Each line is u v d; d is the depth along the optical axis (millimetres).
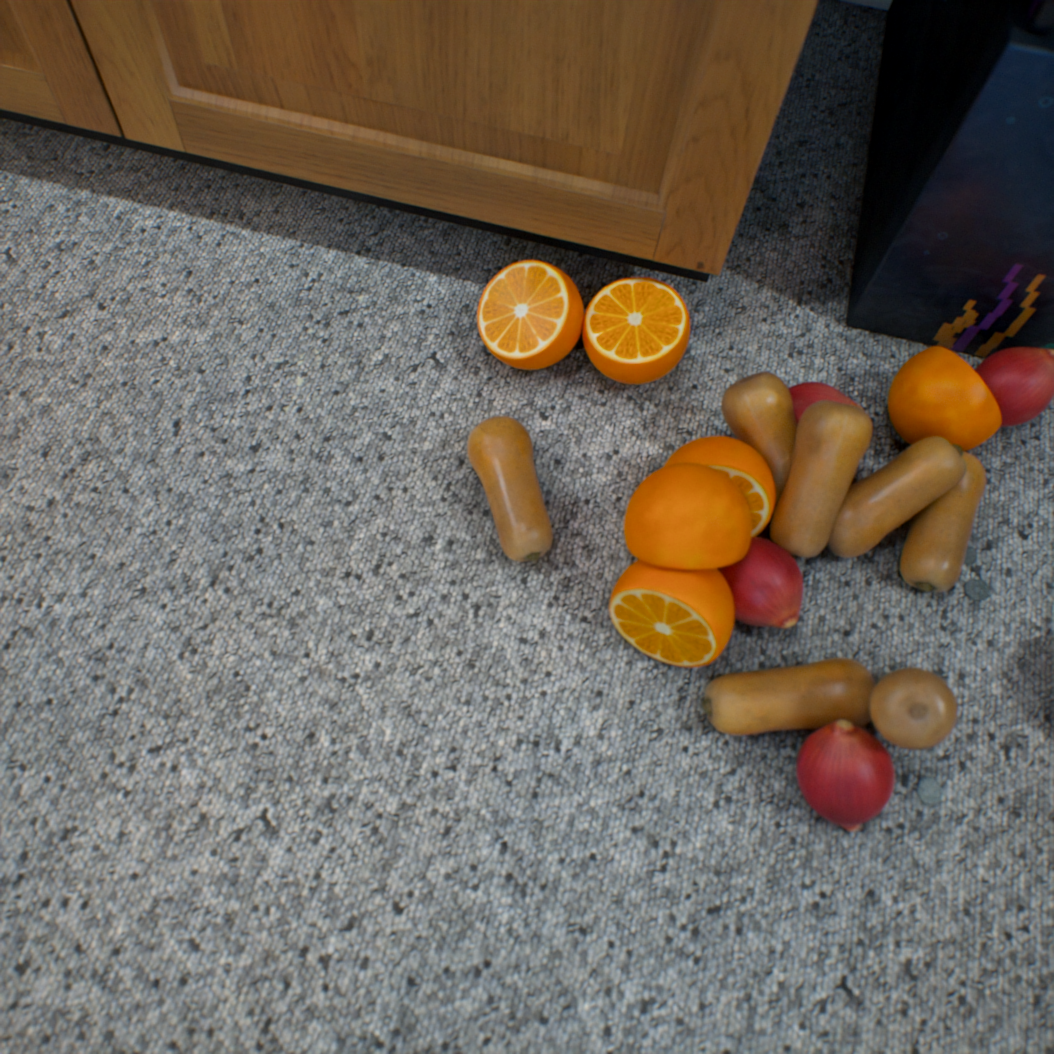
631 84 693
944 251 841
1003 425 883
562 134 748
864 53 1136
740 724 737
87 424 874
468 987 683
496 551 834
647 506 720
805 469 777
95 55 803
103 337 917
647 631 765
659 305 866
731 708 736
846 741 697
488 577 823
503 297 879
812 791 706
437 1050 665
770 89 665
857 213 1023
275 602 805
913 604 826
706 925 707
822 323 957
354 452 872
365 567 822
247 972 682
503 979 686
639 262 973
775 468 814
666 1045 672
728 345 940
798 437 784
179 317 930
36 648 780
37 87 854
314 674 779
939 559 795
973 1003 691
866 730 776
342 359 916
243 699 768
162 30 771
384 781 744
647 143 740
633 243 830
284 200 1001
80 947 685
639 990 686
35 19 785
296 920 698
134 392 891
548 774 751
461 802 739
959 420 819
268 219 989
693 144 723
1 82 861
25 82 853
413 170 823
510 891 712
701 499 705
